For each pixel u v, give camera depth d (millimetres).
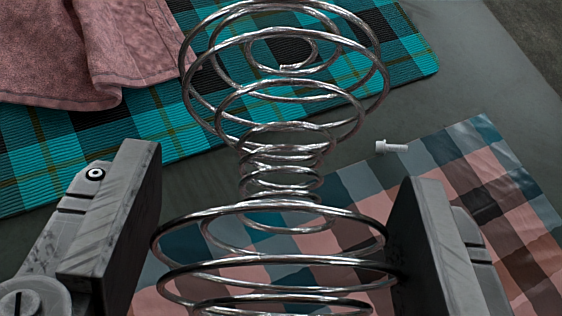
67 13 519
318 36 97
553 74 1590
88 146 478
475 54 657
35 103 482
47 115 484
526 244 536
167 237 456
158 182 104
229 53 566
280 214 491
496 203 551
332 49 603
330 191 515
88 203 87
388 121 574
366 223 87
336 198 512
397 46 628
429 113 593
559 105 646
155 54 539
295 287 122
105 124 492
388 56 617
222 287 446
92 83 499
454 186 551
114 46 519
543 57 1618
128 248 85
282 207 80
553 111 639
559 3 1769
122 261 82
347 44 99
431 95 607
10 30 512
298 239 482
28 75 495
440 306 78
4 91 481
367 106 578
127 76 507
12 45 506
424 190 98
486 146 587
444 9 685
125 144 96
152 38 548
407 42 636
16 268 418
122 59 518
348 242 492
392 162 548
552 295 512
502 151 589
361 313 102
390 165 546
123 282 84
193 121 515
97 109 494
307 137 540
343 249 487
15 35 512
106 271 73
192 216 83
